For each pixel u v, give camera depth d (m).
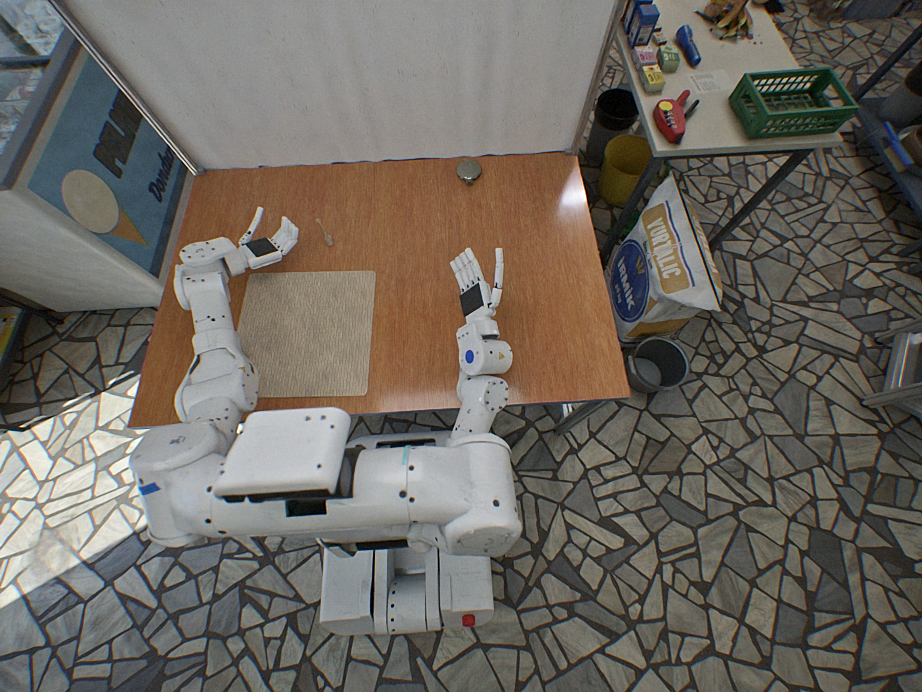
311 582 1.489
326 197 1.257
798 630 1.420
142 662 1.399
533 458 1.656
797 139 1.319
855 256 2.029
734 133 1.332
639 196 1.555
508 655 1.398
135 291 1.751
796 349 1.835
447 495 0.511
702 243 1.392
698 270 1.314
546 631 1.425
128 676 1.384
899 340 1.709
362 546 0.880
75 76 1.410
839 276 1.984
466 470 0.546
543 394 1.004
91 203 1.441
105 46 0.952
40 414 1.746
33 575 1.505
